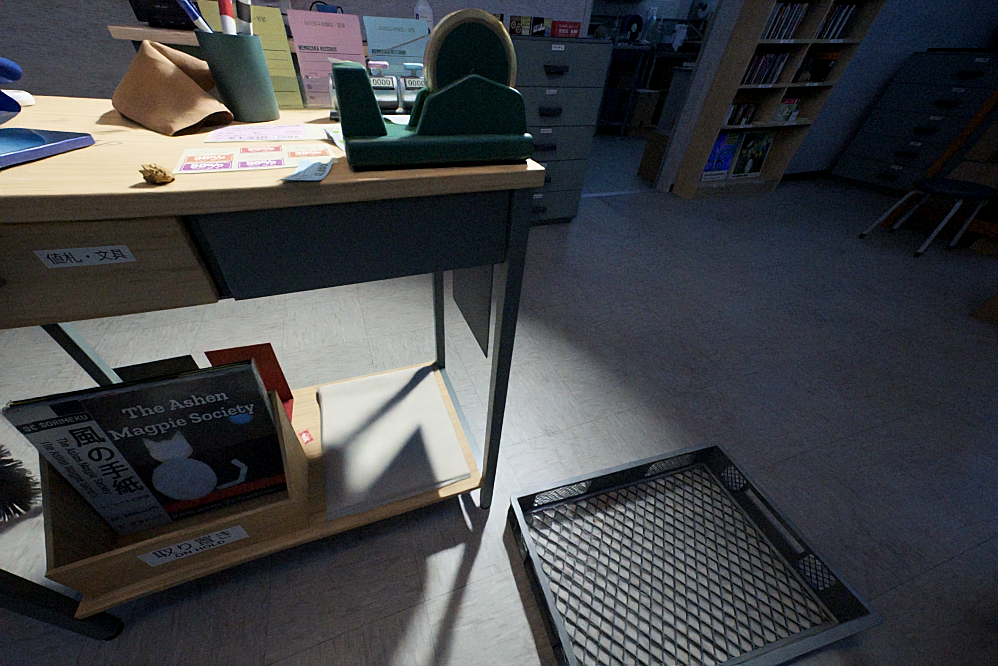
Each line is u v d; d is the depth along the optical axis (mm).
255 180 338
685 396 1252
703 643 741
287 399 1002
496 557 845
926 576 863
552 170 2055
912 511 979
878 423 1199
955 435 1178
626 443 1097
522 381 1275
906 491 1021
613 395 1243
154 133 444
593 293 1726
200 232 362
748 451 1093
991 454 1130
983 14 2920
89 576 618
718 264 2012
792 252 2167
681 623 764
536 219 2220
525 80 1726
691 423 1164
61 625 637
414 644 719
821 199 2934
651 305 1671
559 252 2032
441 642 723
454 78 365
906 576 860
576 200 2230
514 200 428
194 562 693
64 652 703
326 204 370
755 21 2201
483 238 455
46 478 606
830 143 3214
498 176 395
